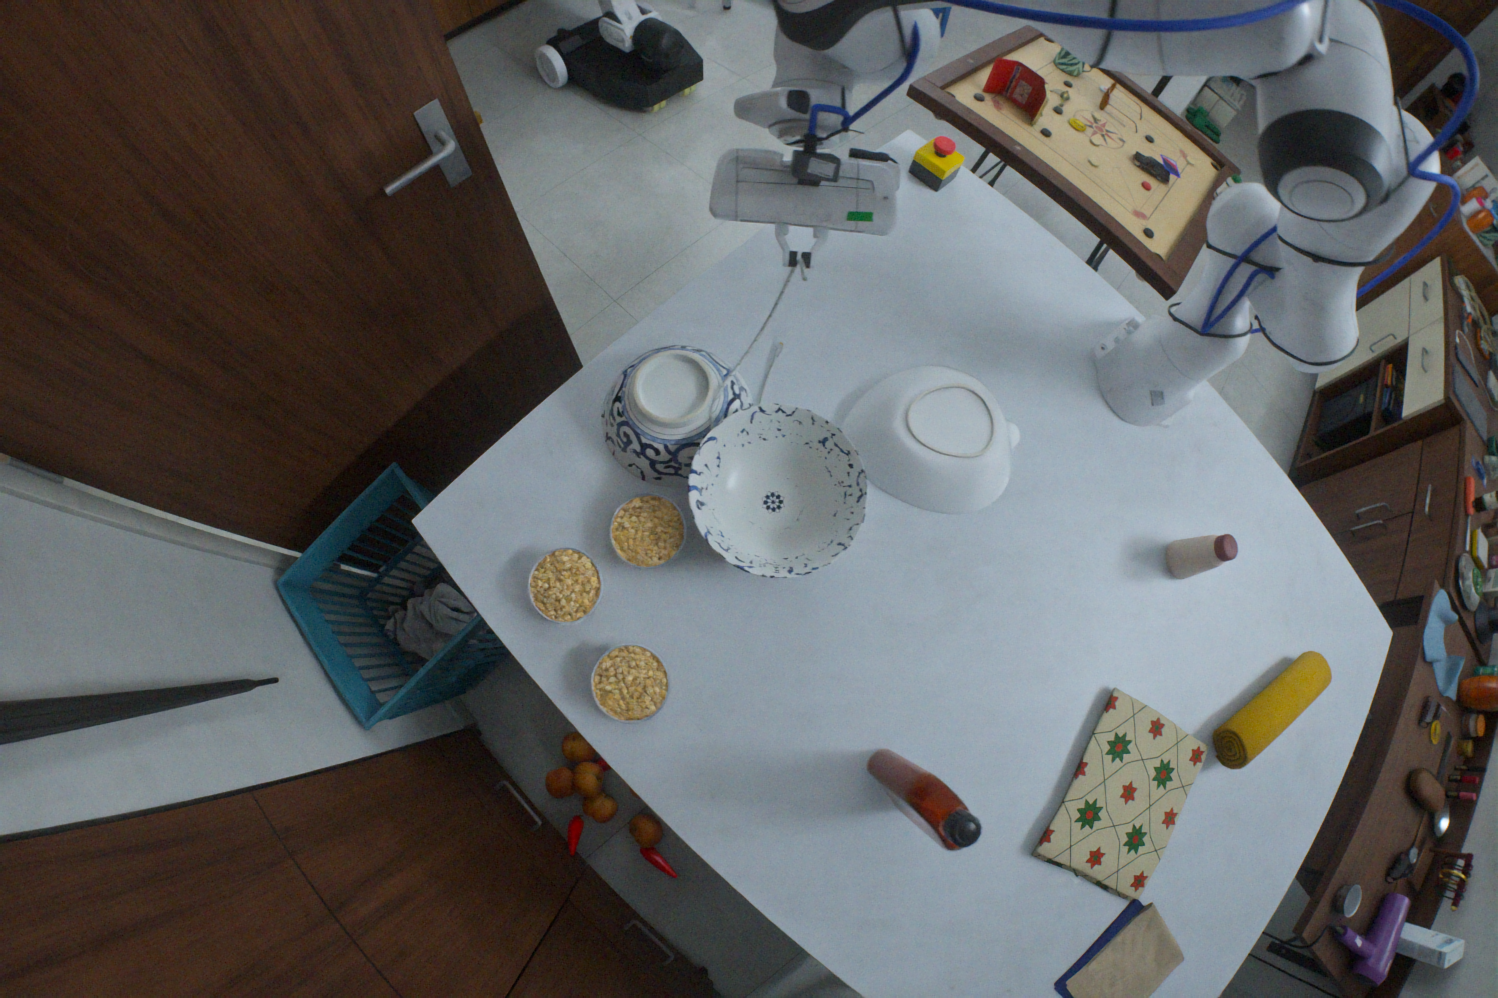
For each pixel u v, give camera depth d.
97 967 0.206
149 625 0.577
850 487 0.655
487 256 0.950
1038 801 0.599
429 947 0.586
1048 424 0.753
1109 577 0.686
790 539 0.680
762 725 0.635
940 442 0.677
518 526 0.704
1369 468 1.169
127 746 0.417
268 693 0.741
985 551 0.698
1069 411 0.760
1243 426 0.760
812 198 0.530
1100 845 0.560
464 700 1.384
